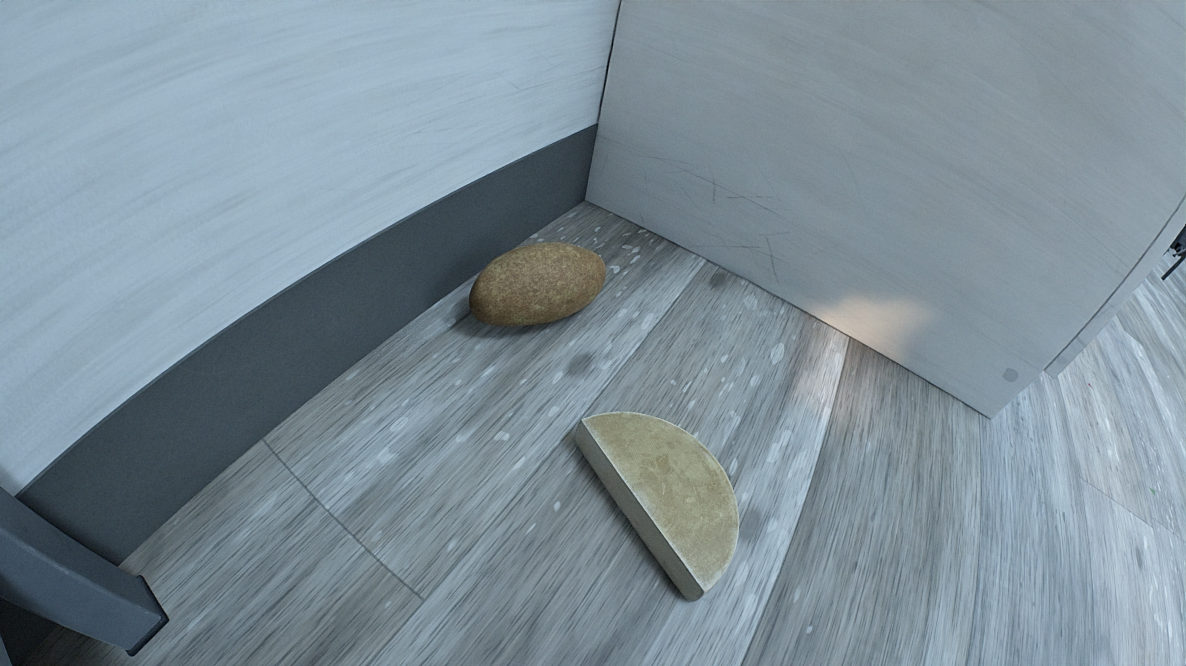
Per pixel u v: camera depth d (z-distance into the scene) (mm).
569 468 321
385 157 281
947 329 408
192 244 188
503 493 299
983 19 255
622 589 266
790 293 491
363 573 242
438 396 342
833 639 253
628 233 536
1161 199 225
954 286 383
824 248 442
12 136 87
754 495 327
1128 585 277
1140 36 181
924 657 243
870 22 308
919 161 347
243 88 175
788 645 250
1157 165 216
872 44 317
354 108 240
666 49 414
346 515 264
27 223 106
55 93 97
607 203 556
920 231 378
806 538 306
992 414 419
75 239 130
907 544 309
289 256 250
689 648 244
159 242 171
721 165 454
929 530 320
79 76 103
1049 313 335
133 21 113
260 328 249
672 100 442
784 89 379
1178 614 242
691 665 237
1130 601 264
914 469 363
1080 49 219
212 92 162
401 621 228
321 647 205
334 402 319
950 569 295
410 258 349
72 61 98
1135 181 235
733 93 406
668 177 494
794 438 370
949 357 420
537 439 333
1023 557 304
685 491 291
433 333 384
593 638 242
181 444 220
